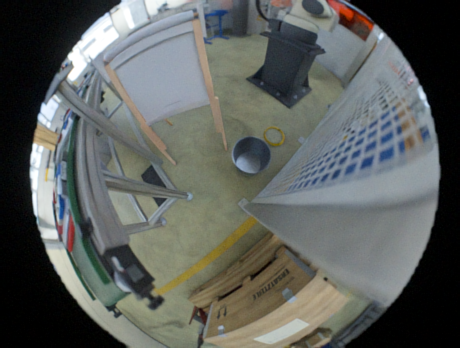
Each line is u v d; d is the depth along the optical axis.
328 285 0.339
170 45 0.315
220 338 0.250
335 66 1.386
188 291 0.846
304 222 0.143
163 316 0.678
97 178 0.204
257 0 0.329
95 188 0.180
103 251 0.119
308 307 0.308
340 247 0.063
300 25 0.453
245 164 1.143
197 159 1.156
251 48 1.703
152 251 0.940
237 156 1.121
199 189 1.094
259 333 0.266
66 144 0.166
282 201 0.303
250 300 0.492
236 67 1.497
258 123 1.248
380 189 0.056
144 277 0.157
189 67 0.460
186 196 0.964
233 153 0.945
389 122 0.181
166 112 0.654
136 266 0.158
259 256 0.834
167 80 0.479
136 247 0.934
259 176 1.123
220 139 1.202
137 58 0.291
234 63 1.529
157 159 0.813
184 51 0.372
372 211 0.054
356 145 0.387
